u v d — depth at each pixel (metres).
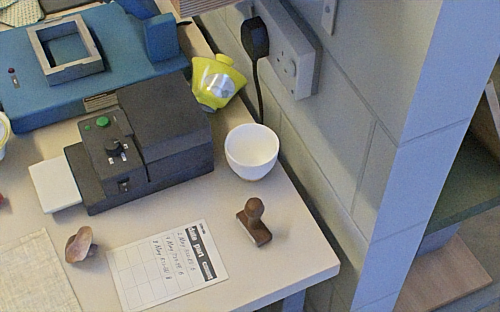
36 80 1.103
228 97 1.099
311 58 0.880
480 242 2.002
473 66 0.719
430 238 1.638
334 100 0.899
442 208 1.045
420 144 0.799
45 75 1.075
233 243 0.980
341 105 0.884
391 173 0.823
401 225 0.957
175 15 1.269
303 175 1.116
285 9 0.921
